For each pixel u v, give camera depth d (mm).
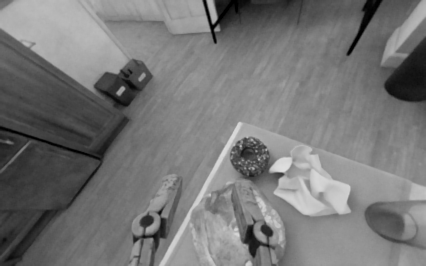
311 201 295
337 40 1607
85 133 1577
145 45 2799
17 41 1036
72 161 1506
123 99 2045
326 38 1661
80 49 1738
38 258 1482
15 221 1365
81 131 1541
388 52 1294
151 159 1618
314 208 293
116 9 3447
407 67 1049
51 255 1456
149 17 3118
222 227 263
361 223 288
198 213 313
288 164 321
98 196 1603
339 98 1327
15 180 1219
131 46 2947
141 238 60
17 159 1187
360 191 309
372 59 1399
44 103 1251
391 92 1200
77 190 1644
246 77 1744
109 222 1434
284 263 294
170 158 1554
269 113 1457
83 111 1494
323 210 309
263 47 1882
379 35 1489
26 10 1352
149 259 53
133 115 2020
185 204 1304
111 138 1888
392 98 1205
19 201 1285
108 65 2023
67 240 1478
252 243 71
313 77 1493
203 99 1785
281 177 362
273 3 2230
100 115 1635
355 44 1383
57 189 1485
